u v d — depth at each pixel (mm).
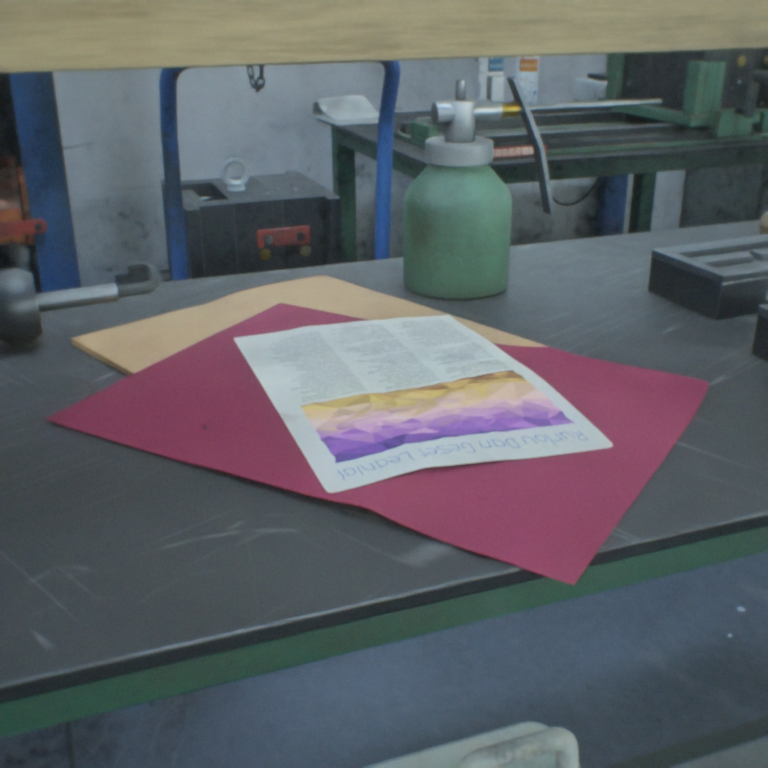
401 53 712
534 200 3059
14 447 485
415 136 2079
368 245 2913
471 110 680
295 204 1883
